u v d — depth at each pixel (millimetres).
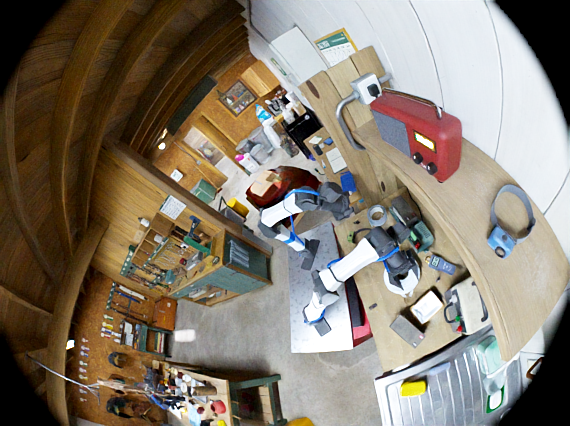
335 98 493
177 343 2767
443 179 253
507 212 127
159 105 1546
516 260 85
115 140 1063
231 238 2012
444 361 274
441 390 195
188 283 1908
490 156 182
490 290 115
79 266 1010
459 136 177
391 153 417
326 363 1209
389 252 433
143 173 1320
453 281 433
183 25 651
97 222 1452
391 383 361
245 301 2306
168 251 2170
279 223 813
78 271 973
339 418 741
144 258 1936
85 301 1852
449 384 188
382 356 475
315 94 481
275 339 1687
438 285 478
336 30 403
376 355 995
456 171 254
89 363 1061
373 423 543
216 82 2213
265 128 4062
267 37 1164
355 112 531
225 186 5402
